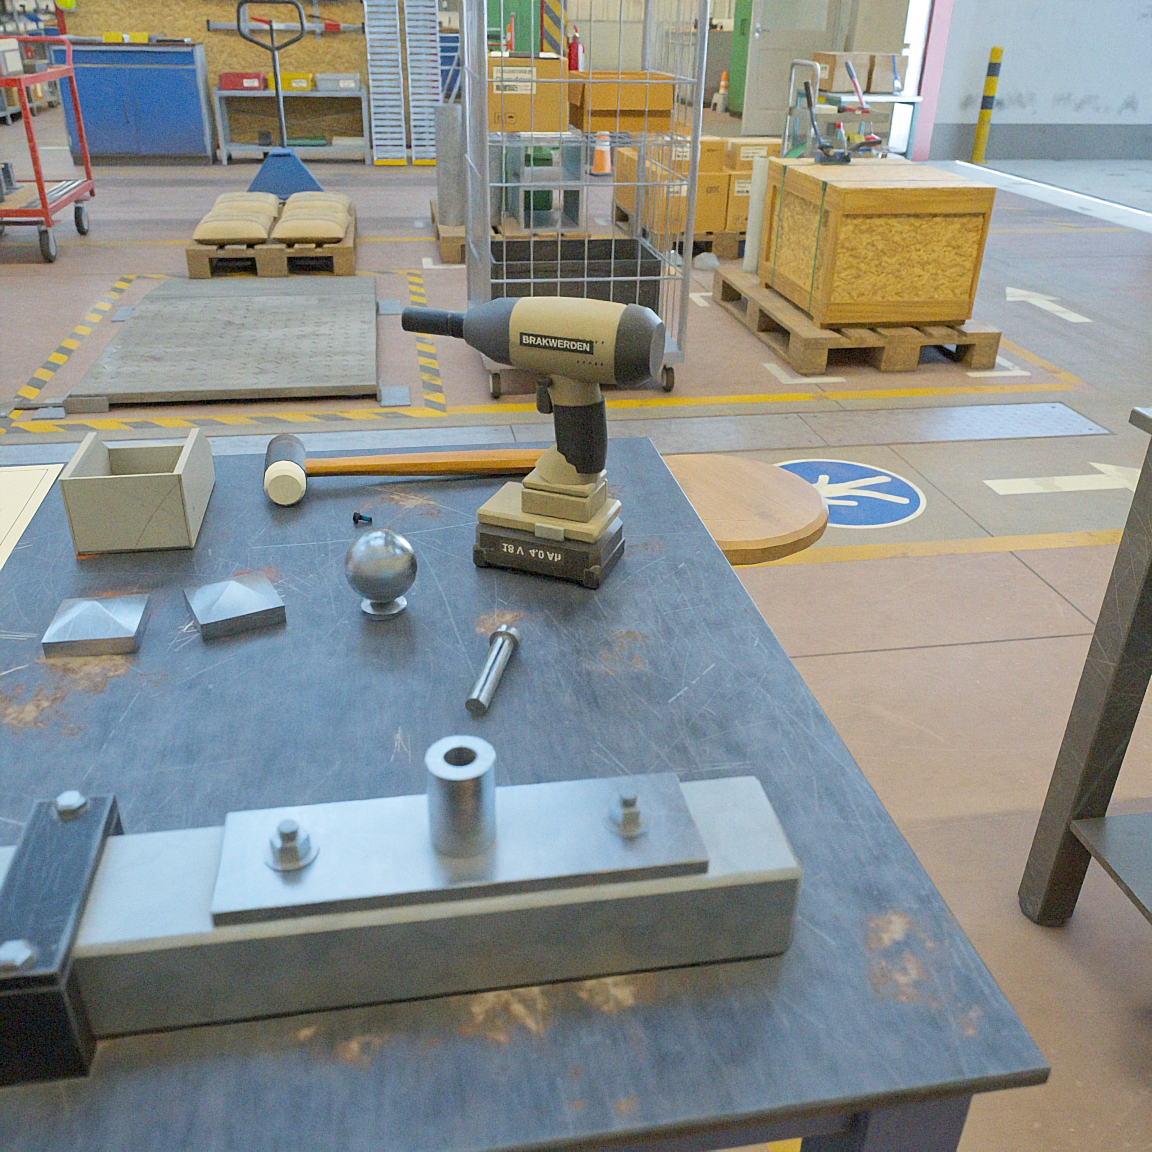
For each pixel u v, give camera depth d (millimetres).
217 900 499
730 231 5822
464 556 965
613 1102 488
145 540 955
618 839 540
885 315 4056
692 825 550
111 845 544
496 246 4007
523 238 5633
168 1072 497
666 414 3618
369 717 746
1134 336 4608
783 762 710
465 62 3796
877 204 3849
